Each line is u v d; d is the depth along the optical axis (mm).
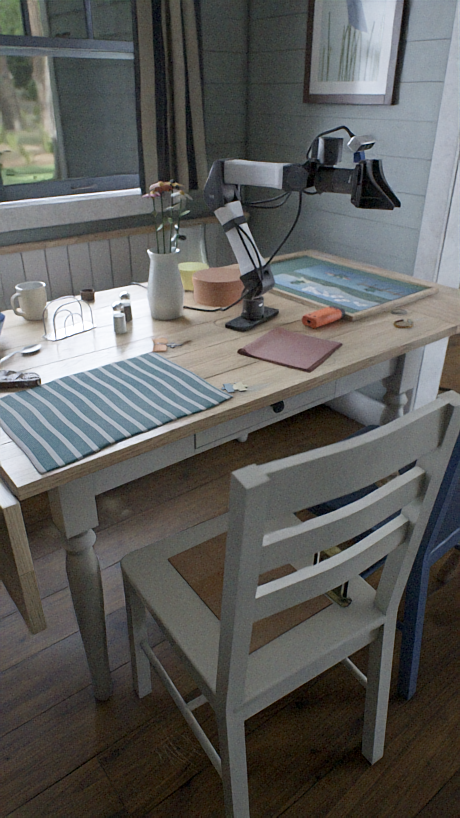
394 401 1761
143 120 2311
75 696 1476
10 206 2214
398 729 1401
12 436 1127
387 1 1980
